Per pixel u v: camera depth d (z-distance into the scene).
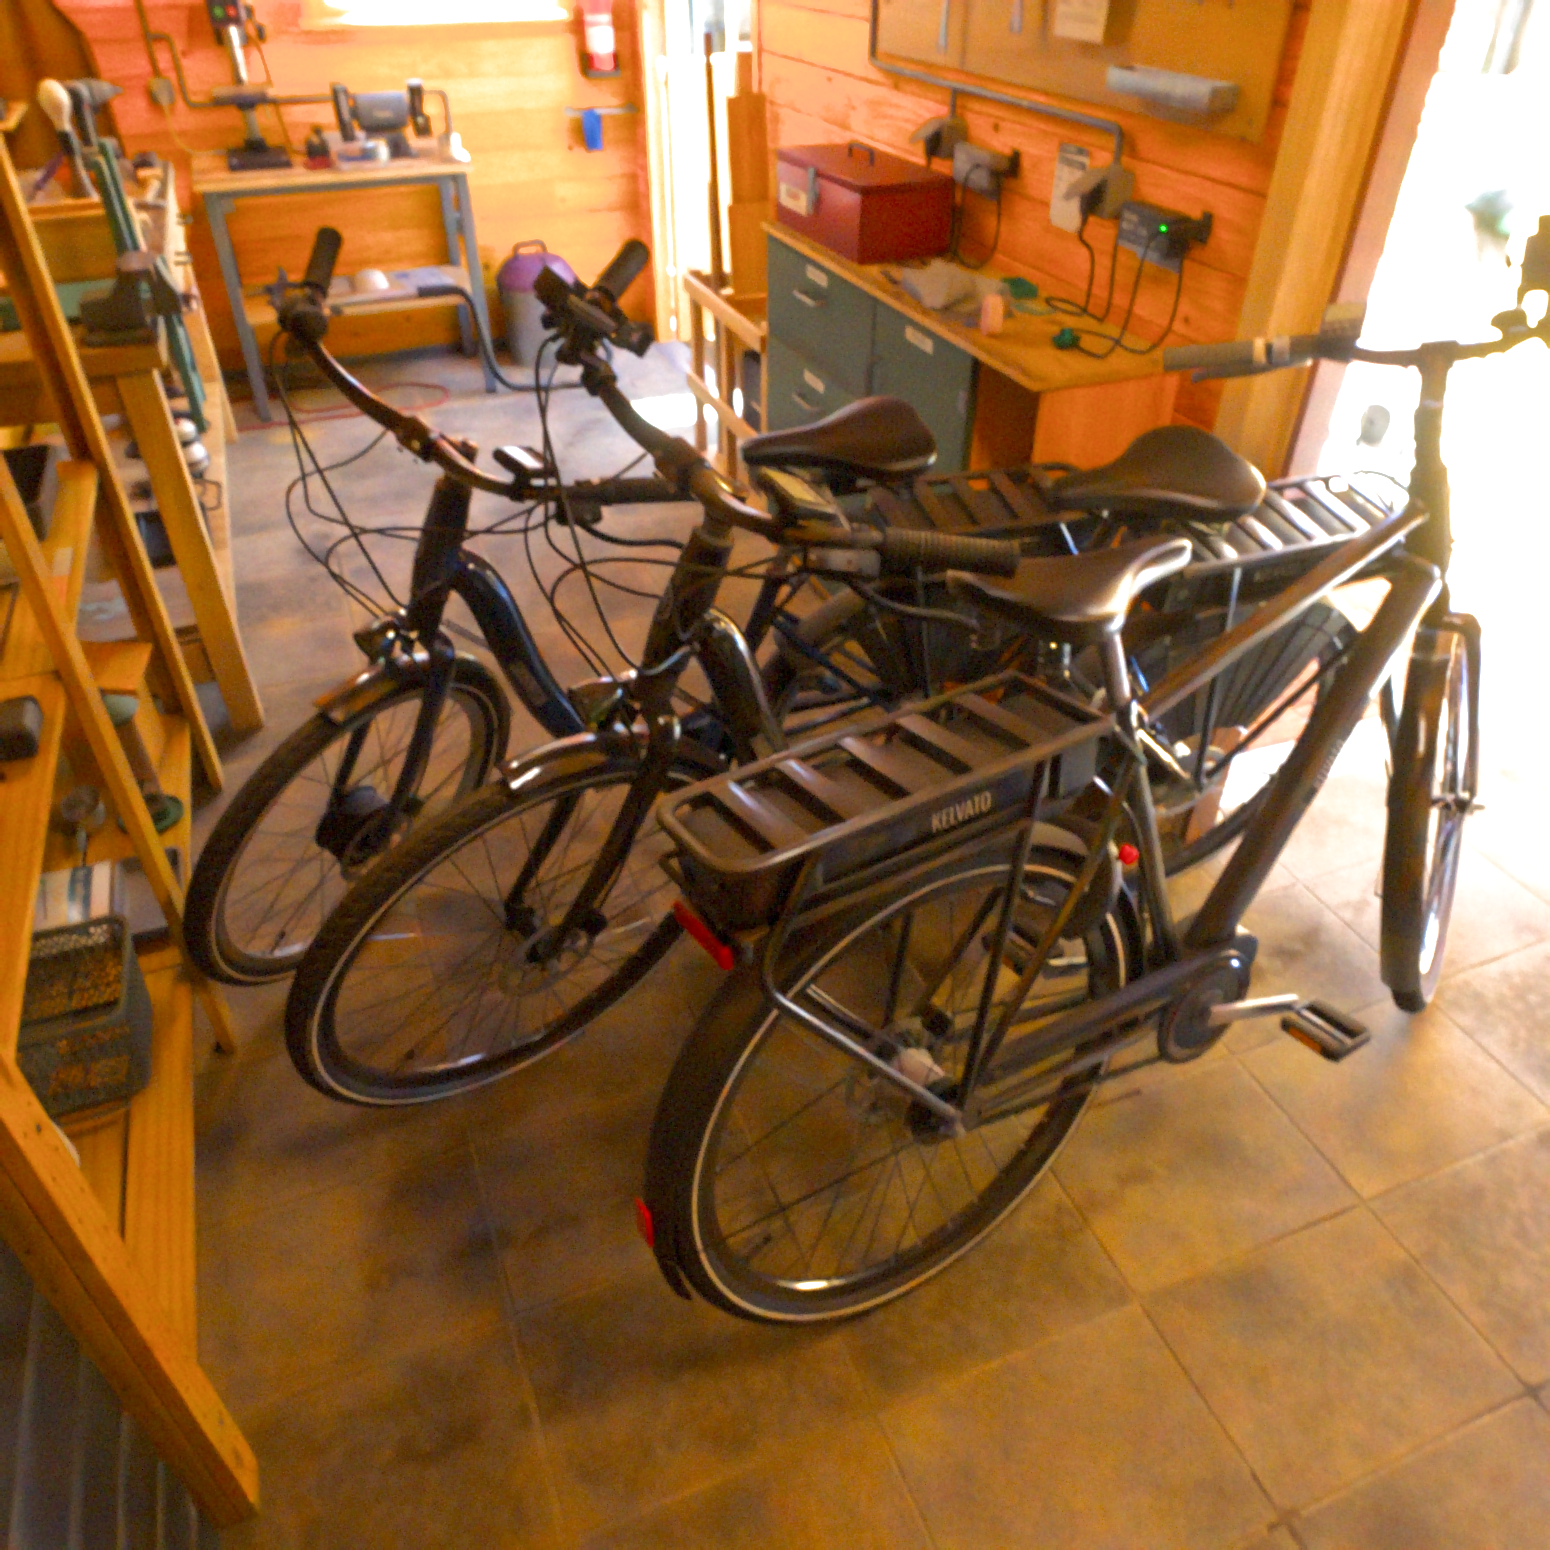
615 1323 1.597
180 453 2.338
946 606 1.955
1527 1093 1.902
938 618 1.097
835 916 1.225
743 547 3.451
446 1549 1.376
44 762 1.370
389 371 4.683
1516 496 3.045
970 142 2.485
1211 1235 1.701
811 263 2.694
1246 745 1.907
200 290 4.391
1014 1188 1.666
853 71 2.910
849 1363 1.555
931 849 1.188
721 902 1.114
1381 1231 1.706
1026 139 2.326
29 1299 0.985
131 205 2.486
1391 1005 2.051
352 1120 1.856
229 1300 1.619
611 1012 2.036
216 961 1.789
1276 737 2.693
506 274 4.522
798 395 2.897
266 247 4.392
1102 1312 1.610
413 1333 1.584
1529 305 2.912
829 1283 1.533
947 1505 1.417
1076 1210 1.736
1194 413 2.059
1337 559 1.477
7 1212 0.987
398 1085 1.729
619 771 1.513
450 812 1.396
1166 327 2.076
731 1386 1.530
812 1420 1.496
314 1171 1.782
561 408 4.356
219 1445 1.305
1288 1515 1.408
